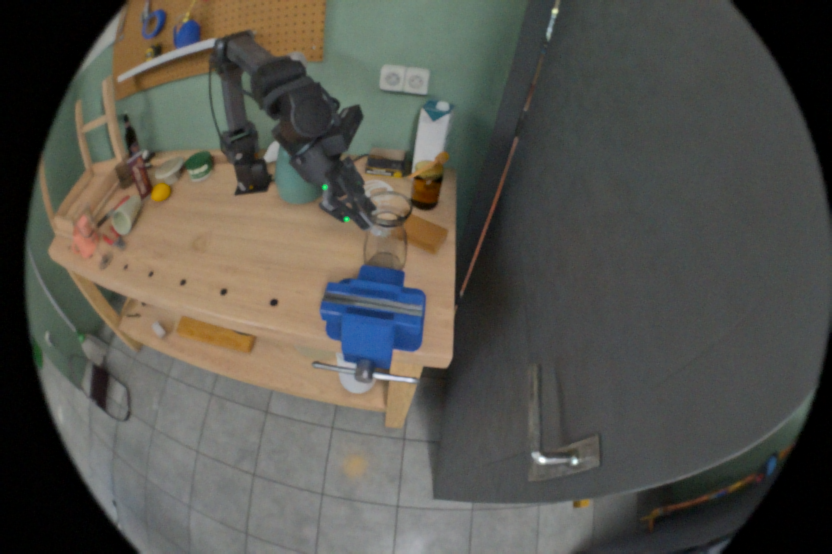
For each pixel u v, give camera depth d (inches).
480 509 40.63
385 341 17.44
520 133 31.11
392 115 32.00
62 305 28.67
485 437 25.48
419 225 27.49
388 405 37.82
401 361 22.56
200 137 33.01
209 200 27.97
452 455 36.23
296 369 42.50
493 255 36.49
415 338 21.50
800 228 2.89
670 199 8.94
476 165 36.28
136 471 28.70
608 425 10.31
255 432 42.93
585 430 11.80
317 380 42.09
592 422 11.49
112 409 34.15
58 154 18.95
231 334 42.16
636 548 23.50
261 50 15.21
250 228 26.30
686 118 7.62
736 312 5.39
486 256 40.20
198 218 26.16
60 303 27.85
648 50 9.14
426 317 23.34
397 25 24.04
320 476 40.80
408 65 27.45
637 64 10.29
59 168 21.27
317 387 41.43
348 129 15.48
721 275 6.22
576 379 13.91
